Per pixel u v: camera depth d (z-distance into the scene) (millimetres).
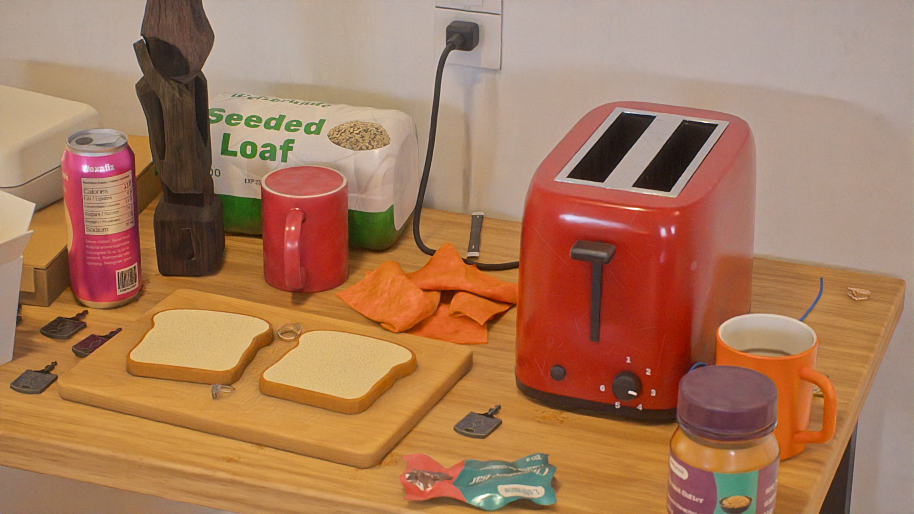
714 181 1808
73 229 1988
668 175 1915
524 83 2165
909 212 2079
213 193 2080
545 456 1745
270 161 2114
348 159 2094
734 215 1857
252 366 1880
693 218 1765
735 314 1914
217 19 2258
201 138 2064
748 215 1913
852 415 1864
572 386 1827
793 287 2070
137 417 1829
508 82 2171
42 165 2092
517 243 2159
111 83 2333
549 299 1806
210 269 2075
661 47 2101
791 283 2078
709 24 2075
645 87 2122
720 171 1828
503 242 2161
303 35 2230
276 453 1775
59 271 2035
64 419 1825
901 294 2067
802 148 2091
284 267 2000
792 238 2131
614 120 1934
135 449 1780
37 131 2099
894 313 2037
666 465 1762
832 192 2098
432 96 2206
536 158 2193
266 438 1780
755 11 2054
